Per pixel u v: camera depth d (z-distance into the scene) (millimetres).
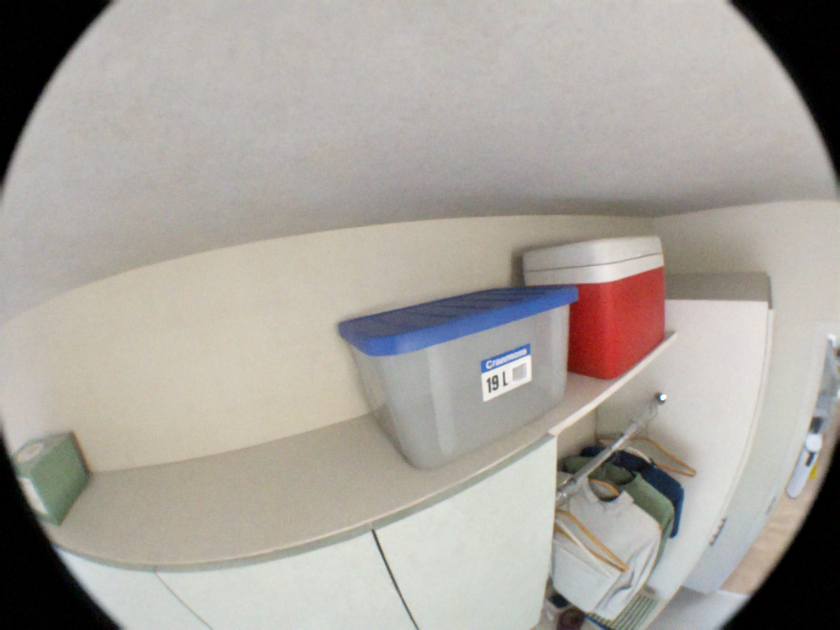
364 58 127
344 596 271
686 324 664
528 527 405
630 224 1118
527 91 179
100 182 130
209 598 192
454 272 716
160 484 358
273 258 539
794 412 548
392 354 335
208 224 337
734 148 229
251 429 525
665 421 750
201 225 331
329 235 586
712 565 773
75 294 340
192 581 187
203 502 330
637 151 306
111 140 99
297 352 566
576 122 232
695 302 628
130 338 411
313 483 391
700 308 615
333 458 459
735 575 589
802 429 476
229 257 501
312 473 418
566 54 130
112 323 391
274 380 547
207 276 484
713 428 582
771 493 552
